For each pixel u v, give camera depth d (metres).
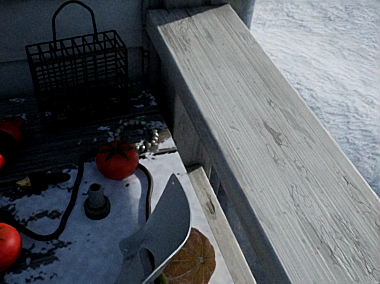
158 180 0.627
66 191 0.600
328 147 0.505
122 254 0.533
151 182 0.615
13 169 0.619
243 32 0.666
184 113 0.750
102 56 0.753
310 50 1.627
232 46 0.636
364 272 0.394
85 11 0.682
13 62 0.707
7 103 0.714
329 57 1.607
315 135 0.517
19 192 0.592
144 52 0.763
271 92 0.568
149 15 0.680
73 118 0.676
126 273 0.507
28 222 0.560
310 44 1.731
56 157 0.642
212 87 0.564
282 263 0.394
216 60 0.608
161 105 0.817
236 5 0.779
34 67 0.586
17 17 0.654
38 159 0.636
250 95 0.560
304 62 1.413
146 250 0.547
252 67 0.603
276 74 0.597
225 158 0.479
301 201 0.445
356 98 1.275
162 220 0.500
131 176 0.628
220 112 0.531
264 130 0.515
